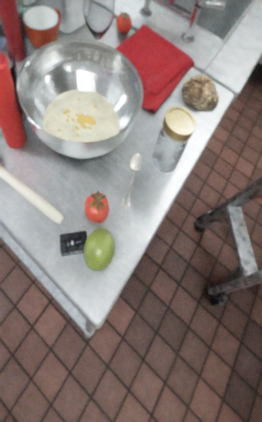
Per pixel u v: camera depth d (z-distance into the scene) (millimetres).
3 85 411
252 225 1597
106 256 389
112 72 569
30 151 527
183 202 1624
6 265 1332
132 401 1118
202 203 1635
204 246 1498
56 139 422
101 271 428
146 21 809
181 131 440
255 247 1528
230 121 2021
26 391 1095
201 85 624
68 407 1085
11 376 1114
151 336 1247
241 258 1154
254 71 2377
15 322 1214
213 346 1253
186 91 640
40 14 659
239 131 1979
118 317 1271
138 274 1381
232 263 1466
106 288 416
